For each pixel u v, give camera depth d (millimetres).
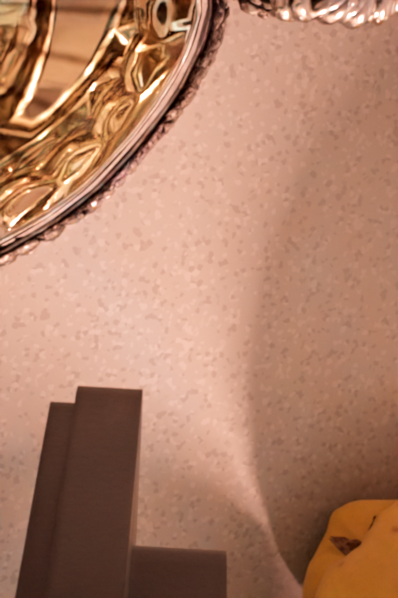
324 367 385
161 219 357
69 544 103
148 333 365
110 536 104
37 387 359
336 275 379
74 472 111
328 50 360
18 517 367
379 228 379
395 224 380
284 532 396
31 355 356
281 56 356
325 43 359
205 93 352
